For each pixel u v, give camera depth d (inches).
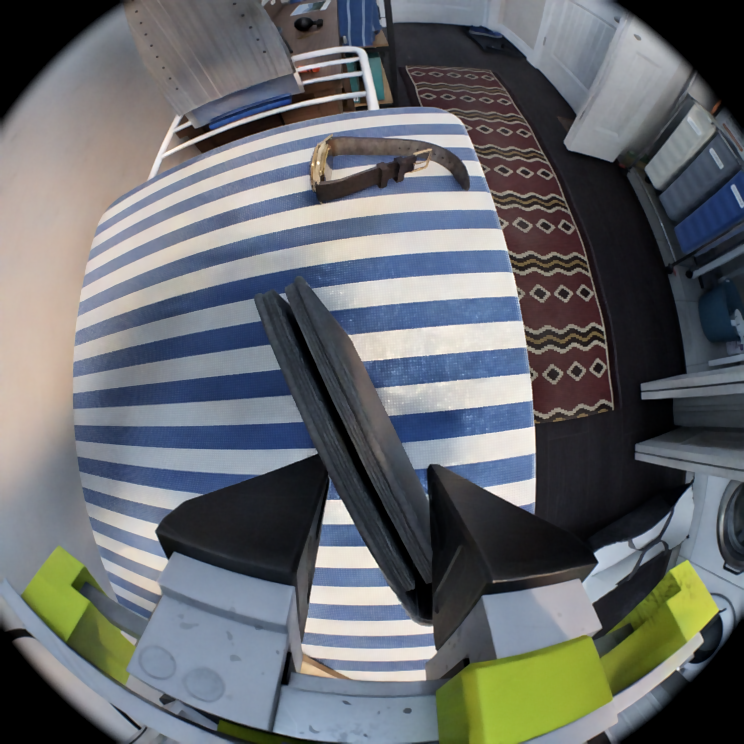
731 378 16.25
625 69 14.72
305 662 5.85
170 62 4.28
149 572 6.89
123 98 8.02
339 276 6.99
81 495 8.53
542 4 20.46
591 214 40.81
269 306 3.42
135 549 7.01
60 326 8.40
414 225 6.92
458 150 7.02
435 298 6.72
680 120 19.03
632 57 11.10
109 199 10.33
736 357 25.72
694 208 25.62
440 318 6.67
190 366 7.21
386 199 7.06
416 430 6.52
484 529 2.27
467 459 6.35
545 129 43.13
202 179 7.86
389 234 6.96
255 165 7.64
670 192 29.22
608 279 39.67
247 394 6.97
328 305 6.95
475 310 6.60
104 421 7.48
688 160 20.38
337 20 13.86
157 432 7.18
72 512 7.67
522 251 41.43
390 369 6.69
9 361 5.43
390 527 3.47
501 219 42.19
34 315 6.77
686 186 23.95
